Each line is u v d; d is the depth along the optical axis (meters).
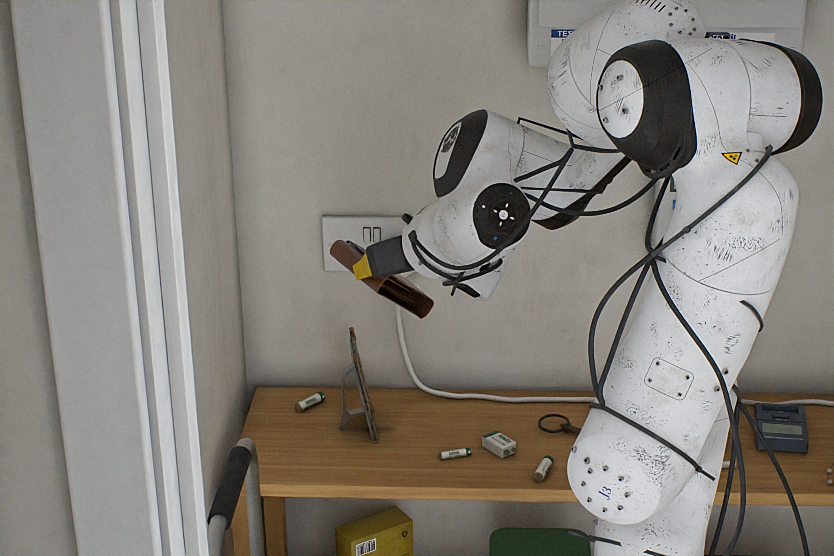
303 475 1.987
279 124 2.079
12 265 0.973
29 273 0.975
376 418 2.131
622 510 1.325
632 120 1.258
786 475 1.968
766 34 1.891
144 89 0.959
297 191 2.118
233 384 2.133
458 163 1.619
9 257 0.971
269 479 1.978
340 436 2.084
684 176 1.286
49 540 1.060
